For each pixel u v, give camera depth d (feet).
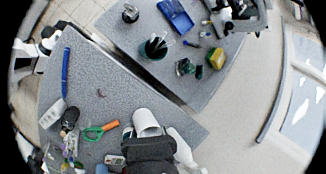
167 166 0.336
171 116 1.206
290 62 0.776
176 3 0.974
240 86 1.338
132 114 0.928
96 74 0.639
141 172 0.280
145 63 1.197
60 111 0.435
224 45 1.825
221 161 0.922
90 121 0.720
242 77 1.382
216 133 1.223
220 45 1.758
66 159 0.406
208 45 1.594
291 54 0.747
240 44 1.657
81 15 1.773
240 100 1.229
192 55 1.502
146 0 0.865
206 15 1.334
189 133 1.448
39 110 0.342
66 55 0.424
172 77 1.472
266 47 1.187
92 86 0.650
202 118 1.528
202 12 1.277
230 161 0.843
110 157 0.912
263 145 0.654
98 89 0.685
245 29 1.124
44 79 0.356
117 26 0.861
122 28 0.899
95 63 0.607
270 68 1.016
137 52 1.096
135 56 1.103
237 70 1.519
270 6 0.412
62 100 0.507
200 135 1.308
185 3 1.092
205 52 1.617
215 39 1.630
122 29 0.904
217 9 1.079
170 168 0.332
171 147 0.568
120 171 1.181
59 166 0.502
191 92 1.796
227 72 1.639
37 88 1.394
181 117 1.311
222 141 1.092
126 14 0.738
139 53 1.113
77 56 0.507
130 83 0.812
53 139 0.474
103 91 0.713
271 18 1.183
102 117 0.776
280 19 0.904
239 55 1.633
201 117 1.551
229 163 0.833
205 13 1.310
